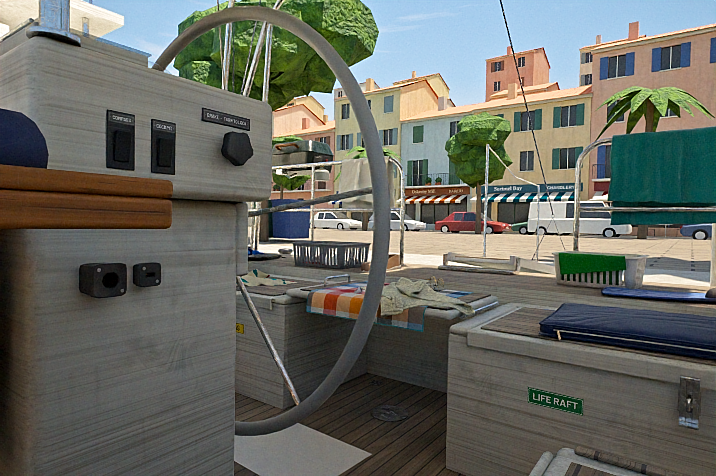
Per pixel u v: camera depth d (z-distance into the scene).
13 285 0.615
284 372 0.906
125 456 0.691
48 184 0.239
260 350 1.772
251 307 0.954
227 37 2.941
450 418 1.301
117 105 0.598
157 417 0.730
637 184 1.925
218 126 0.726
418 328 1.384
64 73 0.547
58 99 0.543
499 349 1.202
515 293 1.735
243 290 0.968
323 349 1.881
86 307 0.640
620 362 1.038
